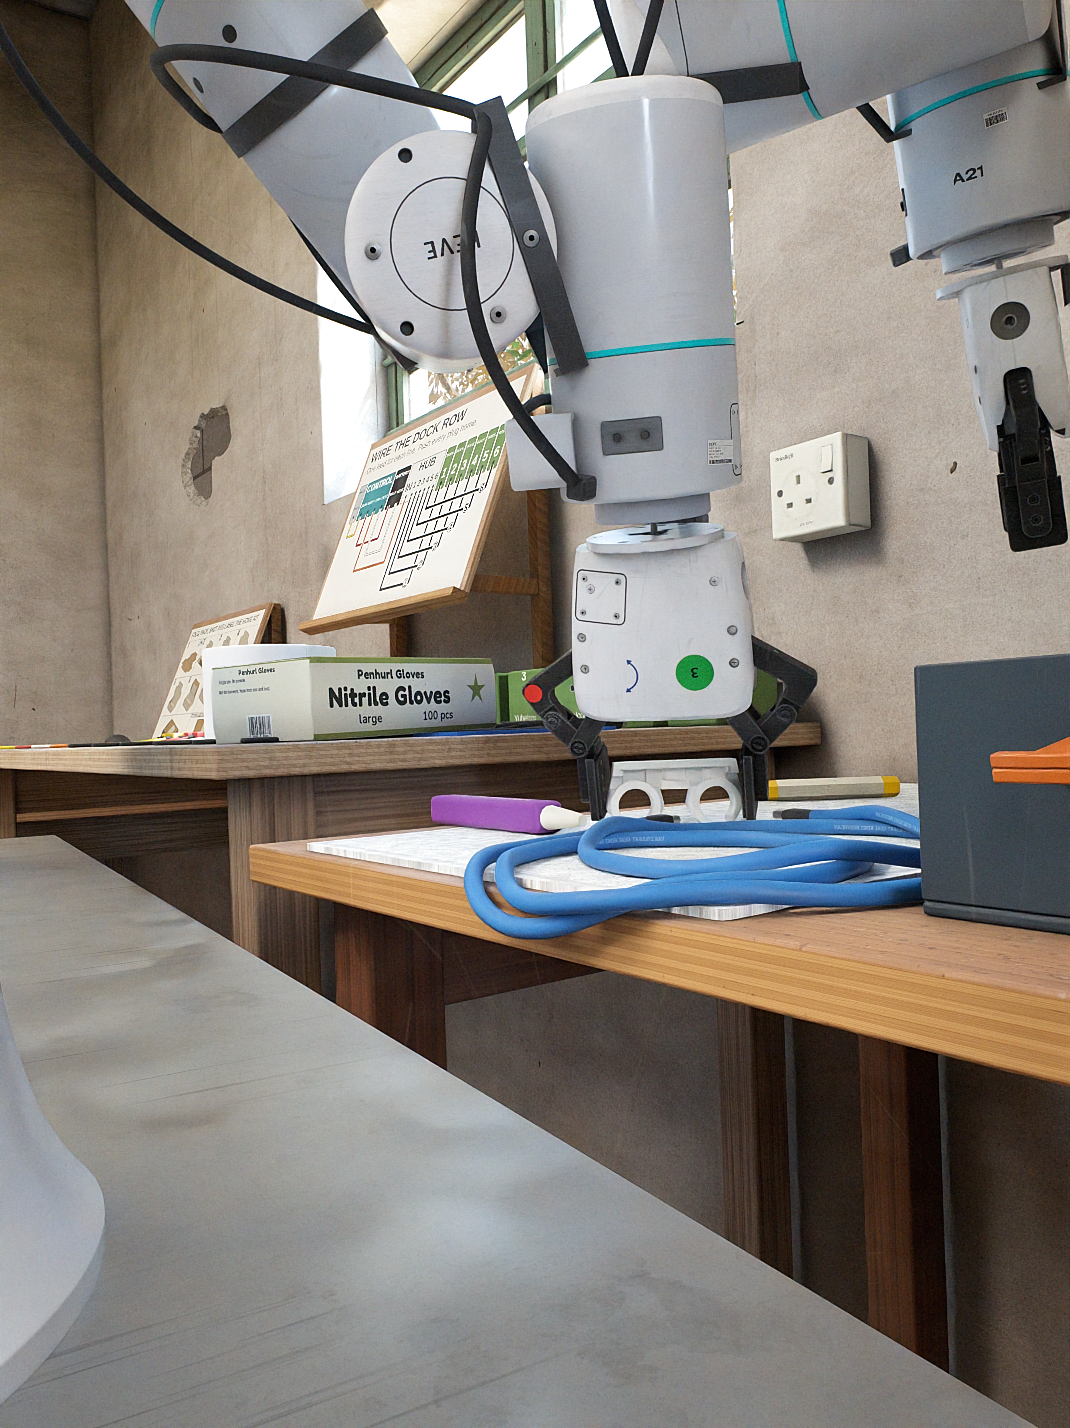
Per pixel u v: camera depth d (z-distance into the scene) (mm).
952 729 330
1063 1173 862
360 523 1605
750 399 1108
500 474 1305
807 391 1049
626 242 499
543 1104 1434
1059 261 620
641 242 499
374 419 1990
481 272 498
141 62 2709
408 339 507
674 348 514
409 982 611
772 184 1077
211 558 2401
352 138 572
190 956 424
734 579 566
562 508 1367
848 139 1002
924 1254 896
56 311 3023
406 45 1819
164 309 2618
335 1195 199
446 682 890
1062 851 304
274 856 610
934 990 270
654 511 552
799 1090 1079
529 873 444
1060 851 304
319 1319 157
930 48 534
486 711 932
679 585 567
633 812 732
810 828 550
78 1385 143
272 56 471
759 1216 1023
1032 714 310
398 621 1670
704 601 568
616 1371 142
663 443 526
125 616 2956
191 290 2459
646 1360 144
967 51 537
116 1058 290
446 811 671
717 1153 1174
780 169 1068
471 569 1277
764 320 1090
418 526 1435
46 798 1664
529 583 1355
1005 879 318
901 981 278
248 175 2166
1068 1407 865
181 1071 277
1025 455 607
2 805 1616
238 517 2262
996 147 592
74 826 1847
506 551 1470
